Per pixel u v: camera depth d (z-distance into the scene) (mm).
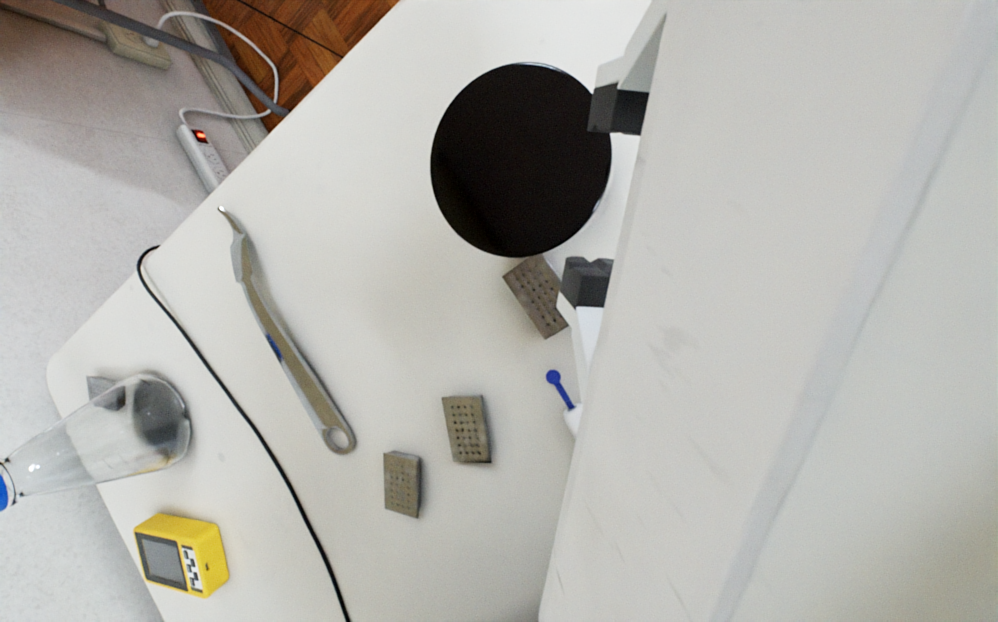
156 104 986
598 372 69
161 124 968
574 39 251
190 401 437
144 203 833
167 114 997
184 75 1112
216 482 443
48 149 740
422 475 343
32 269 633
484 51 271
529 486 309
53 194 709
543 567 316
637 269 58
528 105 179
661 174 53
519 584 326
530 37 260
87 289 677
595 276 102
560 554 82
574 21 250
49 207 694
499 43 267
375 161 313
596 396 69
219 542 451
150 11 1133
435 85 287
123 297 450
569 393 287
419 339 324
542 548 314
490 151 188
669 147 52
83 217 728
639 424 56
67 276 664
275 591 436
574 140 174
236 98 1227
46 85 796
